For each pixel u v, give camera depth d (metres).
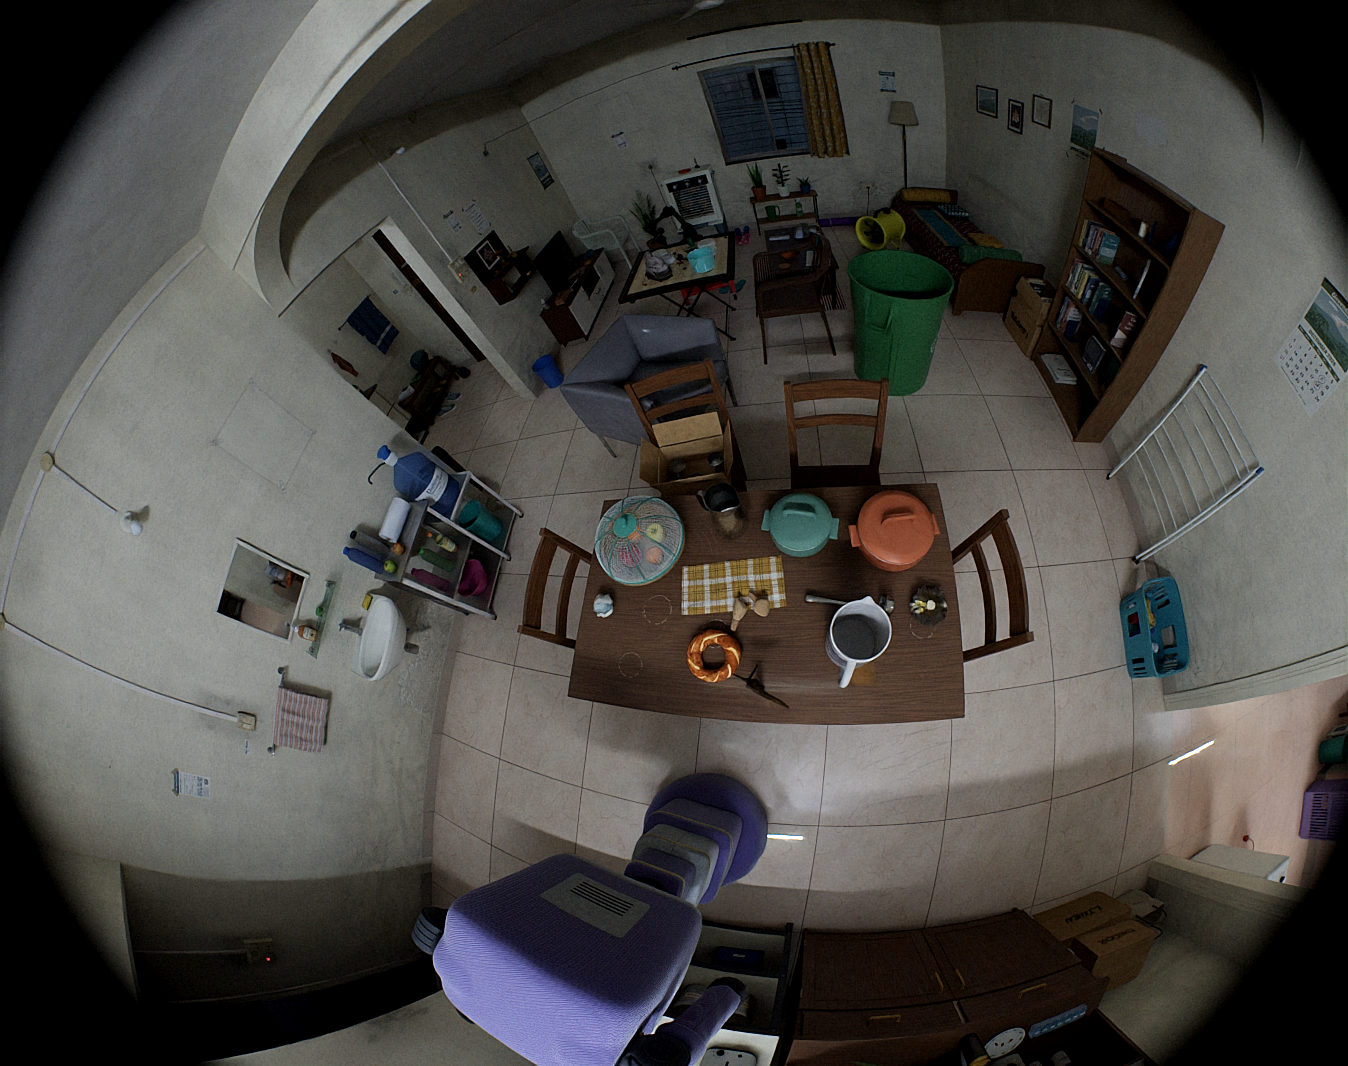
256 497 1.072
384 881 1.207
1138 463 1.176
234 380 0.884
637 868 0.830
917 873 1.030
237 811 0.598
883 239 2.773
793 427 1.450
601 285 3.648
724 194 3.420
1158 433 0.970
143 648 0.409
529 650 2.147
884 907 0.993
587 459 2.707
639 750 1.706
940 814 1.138
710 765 1.583
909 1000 0.421
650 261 2.317
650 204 3.482
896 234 2.740
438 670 2.134
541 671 2.061
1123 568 1.208
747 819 1.277
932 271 1.647
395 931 1.059
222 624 0.841
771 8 1.281
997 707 1.263
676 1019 0.300
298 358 1.219
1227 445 0.476
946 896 0.909
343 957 0.620
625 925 0.460
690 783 1.433
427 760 1.872
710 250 2.247
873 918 0.978
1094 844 0.669
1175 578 0.872
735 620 1.105
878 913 0.985
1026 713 1.187
